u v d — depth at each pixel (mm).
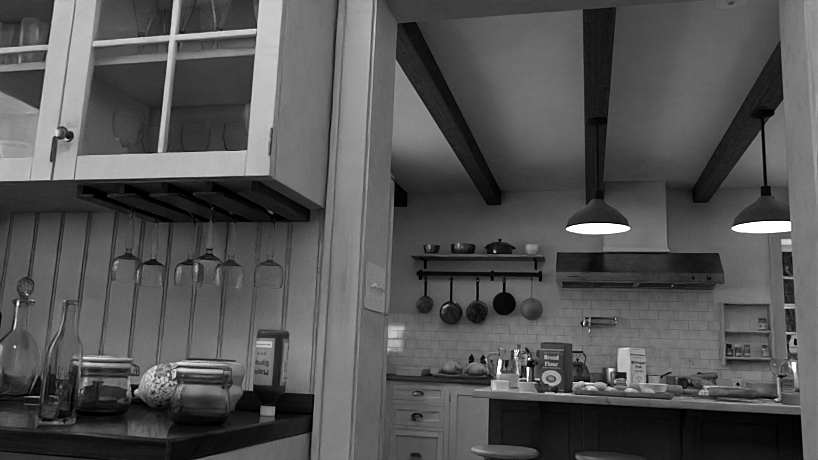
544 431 3737
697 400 3354
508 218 6439
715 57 3537
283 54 1538
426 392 5722
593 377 5981
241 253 1816
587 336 6095
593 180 5456
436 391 5705
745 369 5759
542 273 6279
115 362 1433
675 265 5622
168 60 1582
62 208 1910
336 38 1834
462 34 3401
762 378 5719
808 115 1566
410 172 5961
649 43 3414
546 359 3686
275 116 1498
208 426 1315
